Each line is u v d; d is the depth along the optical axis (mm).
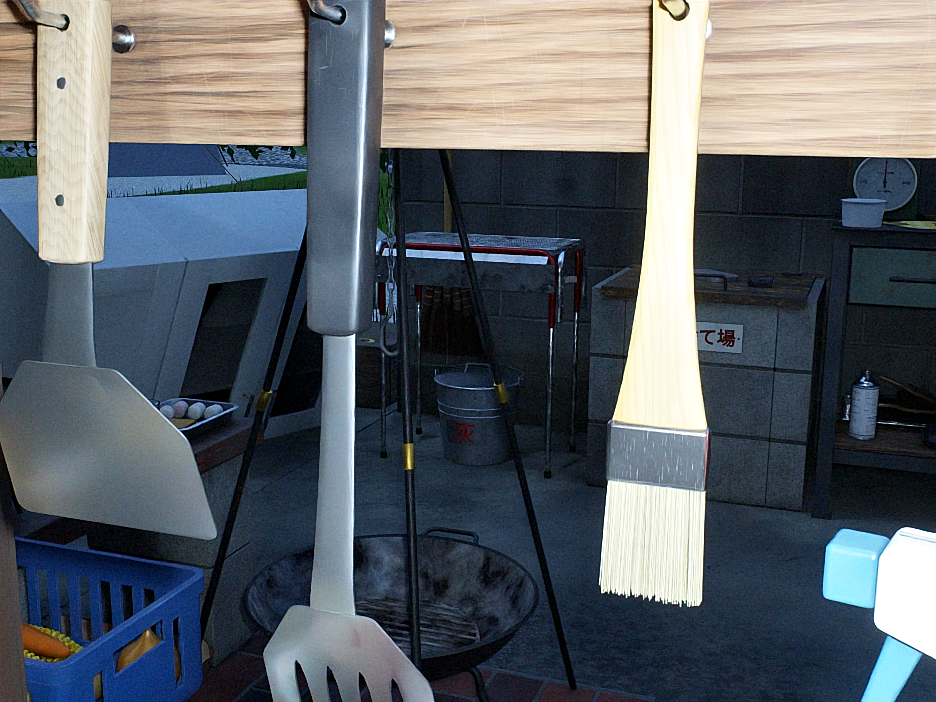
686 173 355
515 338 3852
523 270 3217
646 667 2191
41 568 1378
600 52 391
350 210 389
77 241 428
